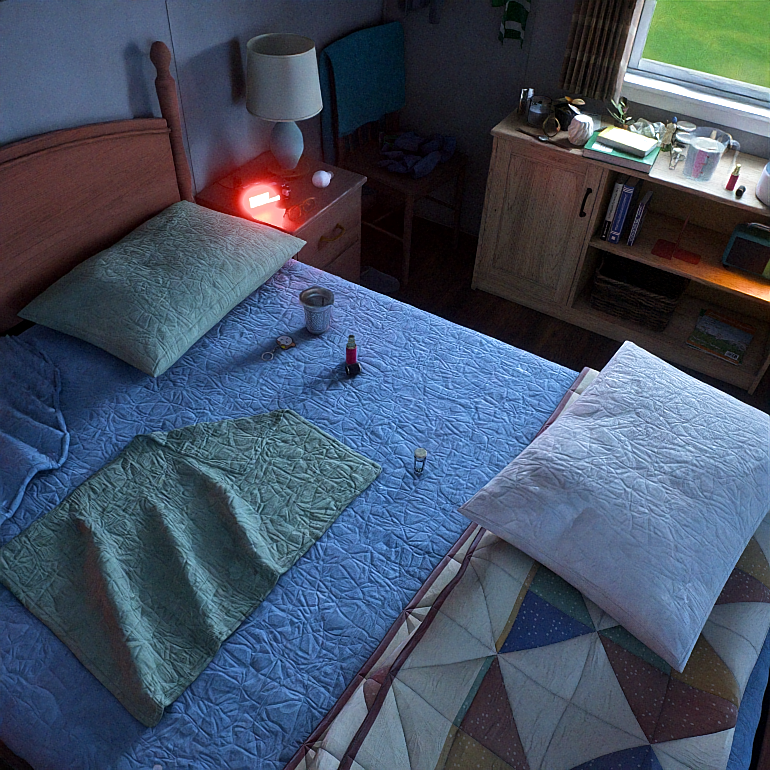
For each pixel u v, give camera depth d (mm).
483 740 1074
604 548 1201
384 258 3176
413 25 2860
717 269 2510
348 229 2504
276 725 1140
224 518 1403
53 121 1770
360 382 1719
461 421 1640
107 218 1973
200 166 2311
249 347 1796
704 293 2881
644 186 2745
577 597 1256
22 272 1796
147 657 1190
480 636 1191
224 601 1287
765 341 2723
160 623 1250
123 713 1141
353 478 1501
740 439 1349
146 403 1646
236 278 1832
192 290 1754
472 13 2704
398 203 3459
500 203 2704
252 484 1481
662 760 1034
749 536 1261
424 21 2825
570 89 2590
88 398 1649
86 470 1497
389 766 1039
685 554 1191
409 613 1272
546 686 1138
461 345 1834
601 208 2563
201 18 2059
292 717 1149
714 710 1095
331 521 1421
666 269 2515
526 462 1336
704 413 1401
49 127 1767
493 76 2815
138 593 1290
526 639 1195
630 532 1209
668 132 2416
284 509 1438
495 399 1698
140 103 1990
